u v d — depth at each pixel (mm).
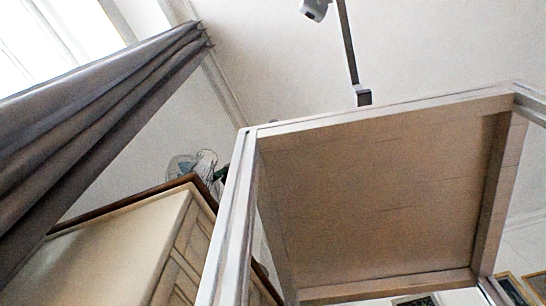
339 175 651
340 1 747
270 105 2549
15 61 1206
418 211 703
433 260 787
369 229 731
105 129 796
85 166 713
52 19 1424
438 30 2257
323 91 2490
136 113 983
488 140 610
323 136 561
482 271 752
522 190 3011
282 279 764
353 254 774
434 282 778
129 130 905
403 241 752
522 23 2235
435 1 2160
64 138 659
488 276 762
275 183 661
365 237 744
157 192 648
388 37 2281
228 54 2338
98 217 672
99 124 776
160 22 1955
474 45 2312
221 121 2248
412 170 646
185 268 526
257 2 2158
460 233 739
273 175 651
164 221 555
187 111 1750
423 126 594
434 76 2431
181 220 563
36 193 542
